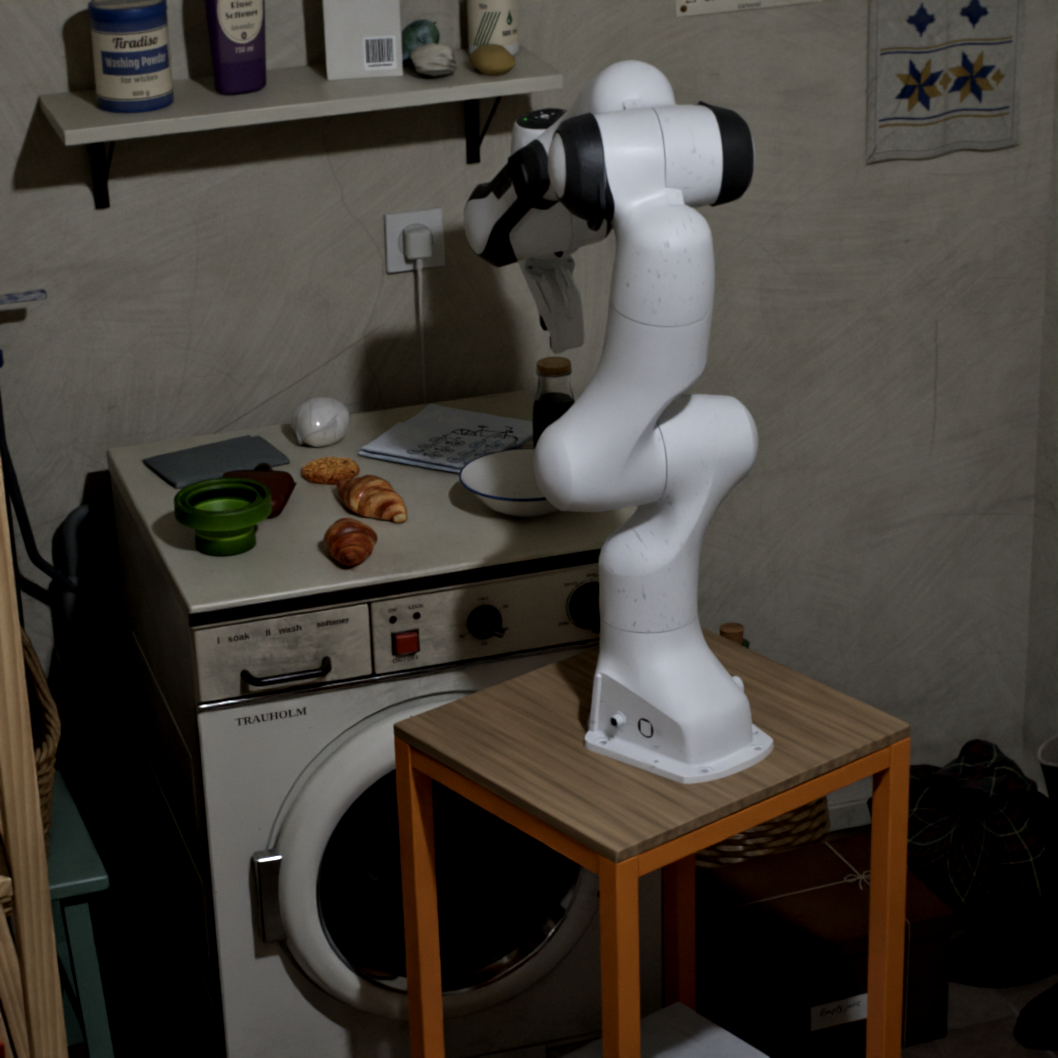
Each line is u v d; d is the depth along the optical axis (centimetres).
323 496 364.5
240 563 345.9
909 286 419.0
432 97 365.5
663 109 296.1
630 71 302.2
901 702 447.5
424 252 391.3
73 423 390.1
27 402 387.0
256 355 393.8
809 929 386.4
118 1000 415.3
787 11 396.5
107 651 404.9
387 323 397.6
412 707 349.0
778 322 415.1
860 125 406.6
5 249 377.8
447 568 342.6
